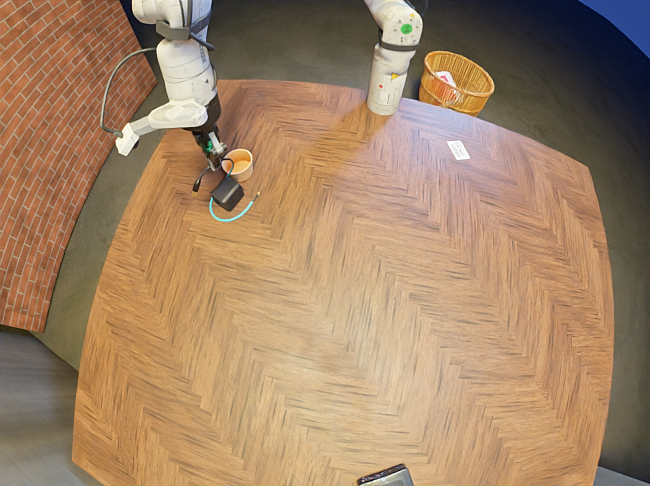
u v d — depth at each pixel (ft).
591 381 1.420
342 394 1.568
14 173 2.804
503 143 2.300
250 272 1.860
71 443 1.590
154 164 2.229
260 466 1.374
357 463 1.385
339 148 2.228
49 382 2.508
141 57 5.361
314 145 2.241
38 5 1.902
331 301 1.787
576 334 1.600
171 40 0.758
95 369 1.553
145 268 1.869
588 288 1.738
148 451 1.348
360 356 1.656
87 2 2.848
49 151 3.575
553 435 1.299
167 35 0.739
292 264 1.879
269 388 1.583
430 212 2.011
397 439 1.440
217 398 1.547
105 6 3.348
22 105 2.546
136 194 2.116
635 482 1.232
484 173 2.153
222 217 2.012
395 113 2.391
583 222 1.985
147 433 1.406
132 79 5.403
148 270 1.864
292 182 2.110
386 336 1.698
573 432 1.271
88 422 1.369
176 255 1.907
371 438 1.451
